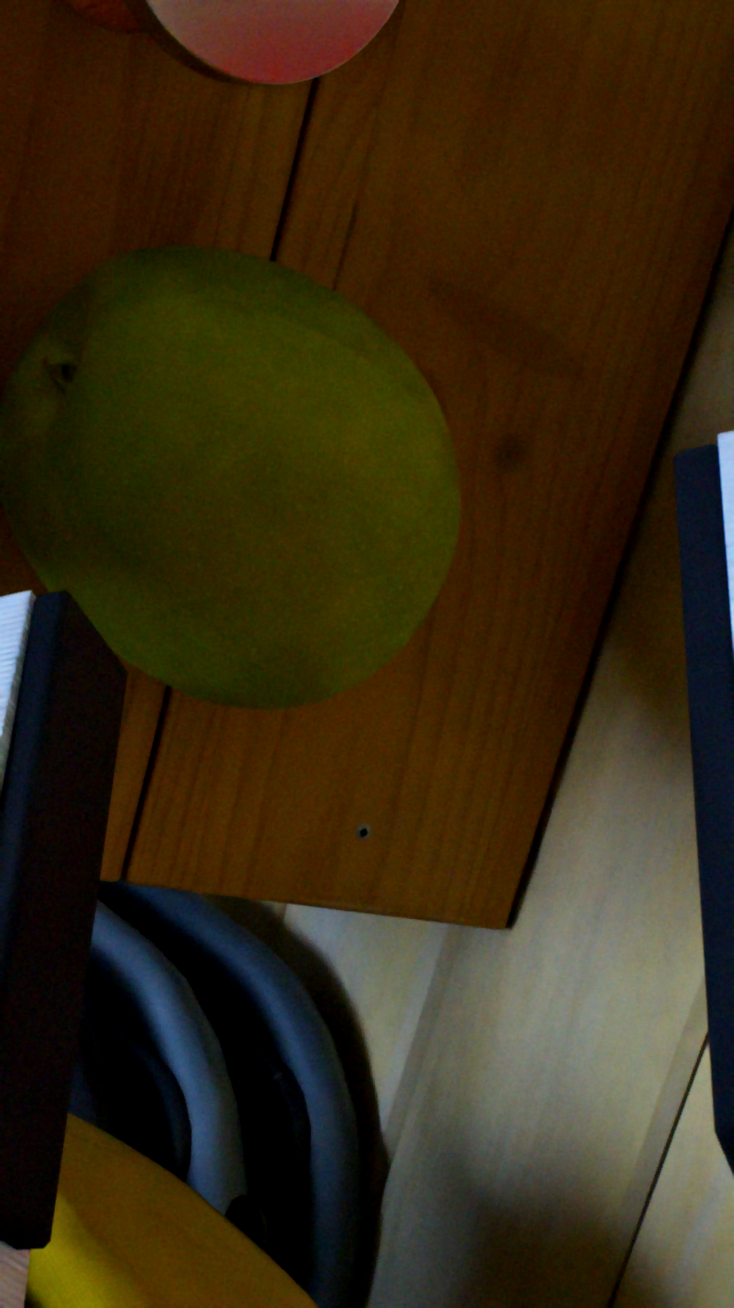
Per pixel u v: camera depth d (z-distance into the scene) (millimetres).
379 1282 547
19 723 80
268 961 584
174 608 333
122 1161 396
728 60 422
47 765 79
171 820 441
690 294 443
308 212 395
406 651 449
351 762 455
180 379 315
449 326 419
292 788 451
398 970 556
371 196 399
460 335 421
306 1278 547
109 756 86
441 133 400
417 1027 543
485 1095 504
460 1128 514
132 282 322
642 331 441
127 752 428
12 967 74
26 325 379
